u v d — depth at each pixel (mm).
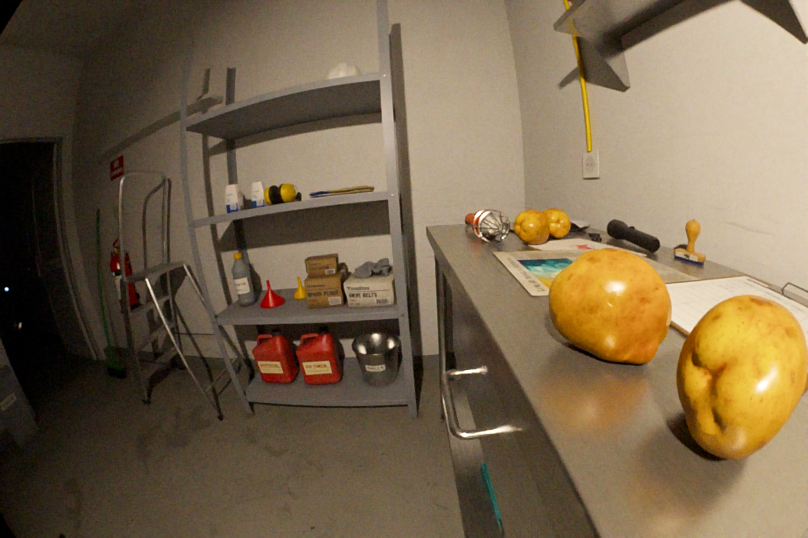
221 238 1255
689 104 308
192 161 1121
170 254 1257
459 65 1072
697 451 66
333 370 1208
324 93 814
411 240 1308
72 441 510
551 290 169
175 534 421
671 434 82
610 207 656
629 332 126
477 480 635
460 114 1145
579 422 109
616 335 130
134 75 876
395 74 1077
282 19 933
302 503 706
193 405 1123
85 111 849
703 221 349
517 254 450
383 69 752
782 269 174
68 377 968
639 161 507
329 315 992
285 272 1325
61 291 1108
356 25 984
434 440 1014
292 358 1266
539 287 292
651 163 468
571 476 82
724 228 298
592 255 153
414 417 1146
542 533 102
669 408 97
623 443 89
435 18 988
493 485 212
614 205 637
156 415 974
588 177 727
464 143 1186
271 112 886
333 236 1286
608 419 105
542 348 178
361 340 1304
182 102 711
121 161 1045
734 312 62
